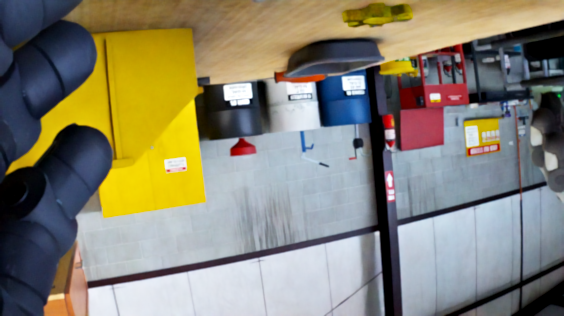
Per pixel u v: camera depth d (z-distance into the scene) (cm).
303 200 586.7
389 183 605.2
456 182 683.8
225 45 44.8
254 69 65.8
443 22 42.6
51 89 13.2
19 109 12.4
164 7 28.4
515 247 767.2
